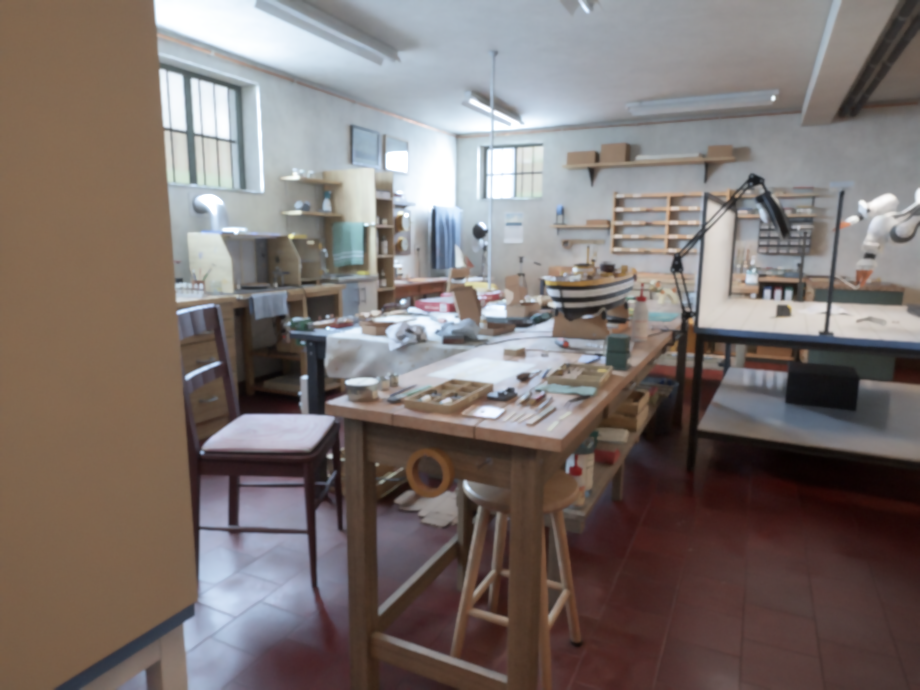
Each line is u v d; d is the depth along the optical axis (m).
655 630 1.828
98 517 0.620
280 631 1.811
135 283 0.634
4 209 0.522
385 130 5.926
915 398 3.660
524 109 5.884
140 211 0.632
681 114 6.064
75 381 0.588
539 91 5.170
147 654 0.703
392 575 2.118
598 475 2.138
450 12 3.391
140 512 0.662
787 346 2.811
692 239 2.487
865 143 5.536
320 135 5.081
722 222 3.707
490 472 1.294
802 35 3.727
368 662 1.521
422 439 1.358
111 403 0.622
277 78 4.592
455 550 1.994
